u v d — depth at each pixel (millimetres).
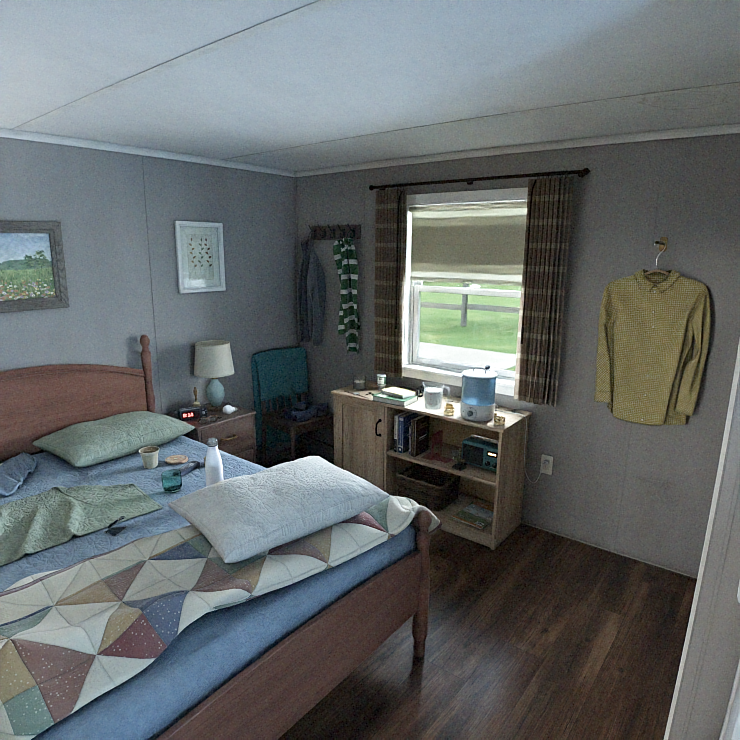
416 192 3270
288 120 2341
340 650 1673
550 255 2749
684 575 2667
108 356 2971
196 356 3255
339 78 1761
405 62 1603
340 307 3663
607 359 2621
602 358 2640
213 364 3230
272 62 1606
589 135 2554
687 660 1209
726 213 2299
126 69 1648
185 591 1434
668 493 2659
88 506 2079
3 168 2422
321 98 1998
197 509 1765
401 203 3278
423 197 3231
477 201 3031
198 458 2603
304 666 1537
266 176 3666
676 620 2330
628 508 2799
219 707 1289
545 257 2766
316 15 1276
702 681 1199
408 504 2041
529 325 2874
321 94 1946
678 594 2515
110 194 2842
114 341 2986
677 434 2587
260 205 3663
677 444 2594
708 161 2306
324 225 3784
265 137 2697
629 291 2525
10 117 2202
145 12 1245
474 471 2997
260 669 1388
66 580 1501
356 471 3479
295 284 4038
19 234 2516
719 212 2315
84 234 2767
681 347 2410
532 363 2899
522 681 2002
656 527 2723
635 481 2752
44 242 2612
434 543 2987
